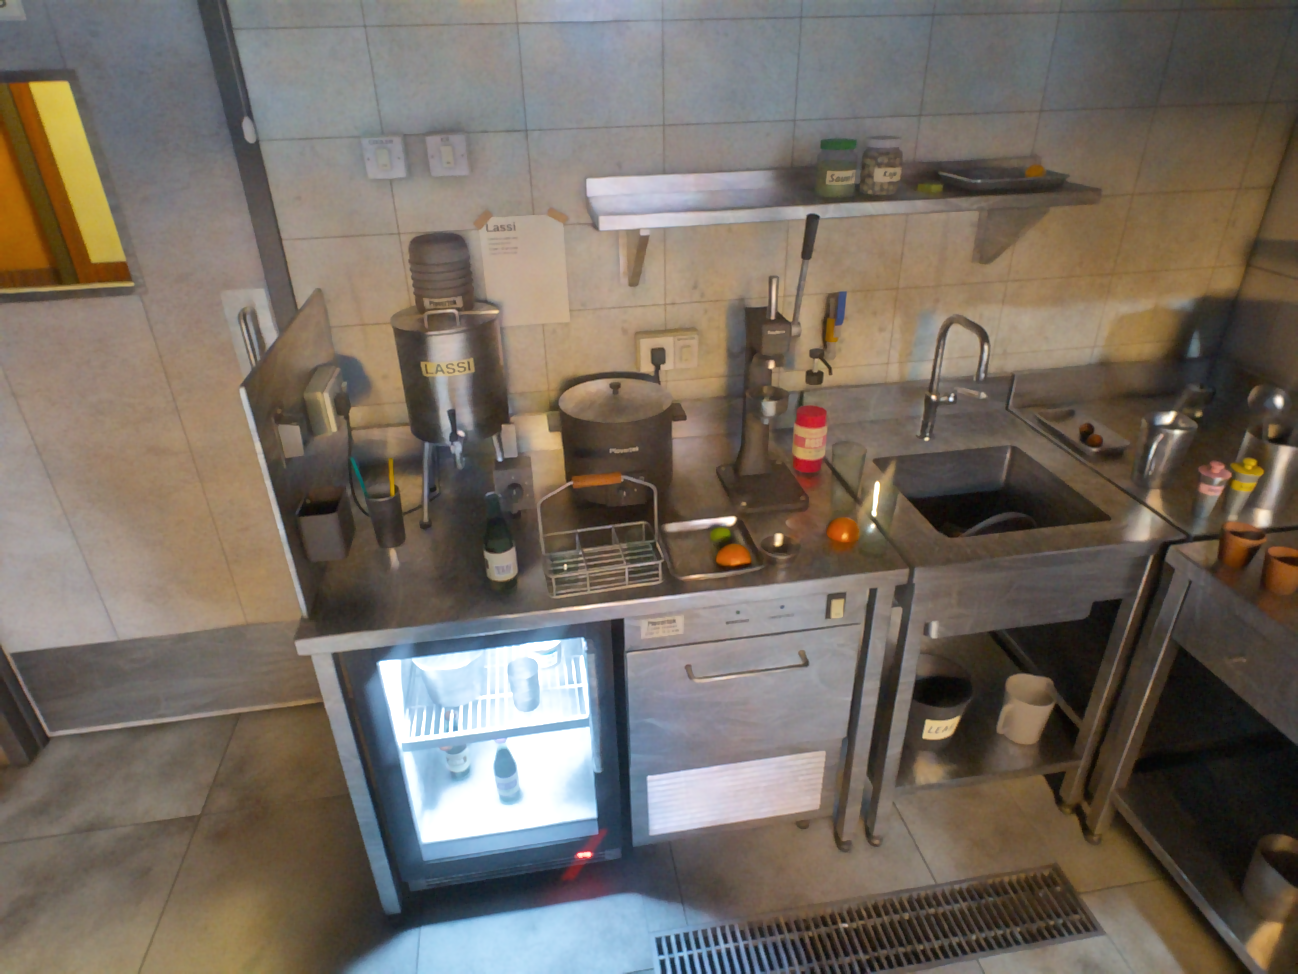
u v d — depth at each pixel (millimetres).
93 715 2320
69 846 2017
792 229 1902
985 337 1745
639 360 1957
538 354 1945
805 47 1721
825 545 1619
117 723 2346
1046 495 1897
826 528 1676
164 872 1946
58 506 2012
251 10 1533
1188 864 1685
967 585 1612
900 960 1730
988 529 1889
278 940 1789
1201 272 2135
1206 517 1676
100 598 2150
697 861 1940
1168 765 2164
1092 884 1864
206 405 1953
